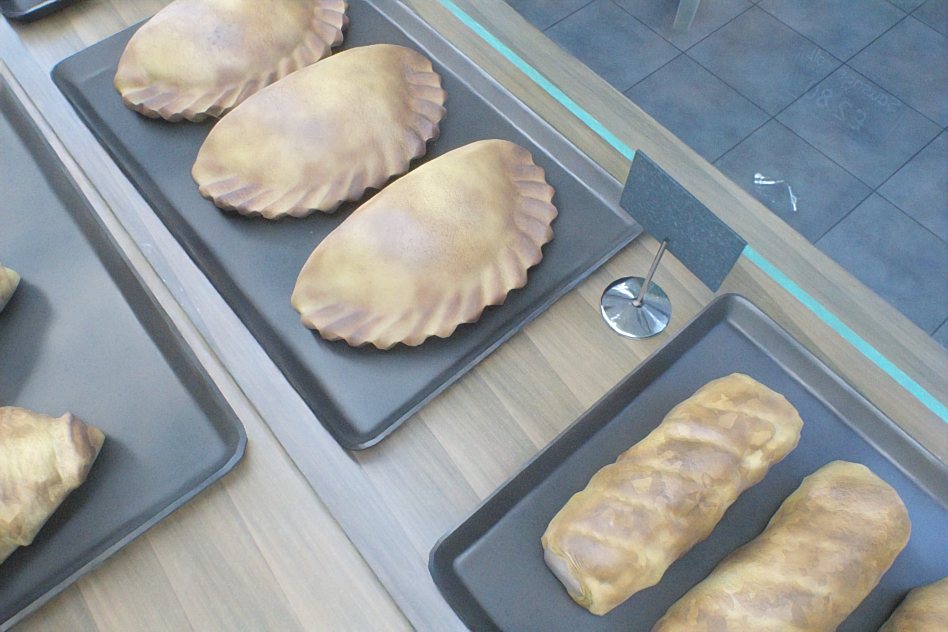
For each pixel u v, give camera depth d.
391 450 0.374
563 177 0.461
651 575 0.311
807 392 0.389
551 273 0.425
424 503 0.361
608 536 0.310
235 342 0.404
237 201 0.432
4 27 0.529
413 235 0.385
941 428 0.382
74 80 0.498
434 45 0.510
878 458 0.371
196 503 0.277
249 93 0.472
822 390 0.386
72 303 0.317
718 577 0.314
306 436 0.378
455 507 0.360
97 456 0.283
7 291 0.307
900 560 0.347
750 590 0.302
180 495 0.263
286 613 0.258
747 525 0.354
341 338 0.392
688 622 0.303
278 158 0.429
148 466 0.282
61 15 0.536
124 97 0.468
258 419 0.294
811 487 0.330
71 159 0.361
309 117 0.427
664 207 0.340
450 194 0.392
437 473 0.369
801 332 0.410
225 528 0.272
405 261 0.386
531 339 0.407
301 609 0.259
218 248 0.433
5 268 0.314
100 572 0.264
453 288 0.397
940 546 0.350
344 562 0.267
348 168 0.440
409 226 0.384
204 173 0.434
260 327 0.395
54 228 0.337
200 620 0.257
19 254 0.329
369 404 0.384
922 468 0.362
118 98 0.492
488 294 0.401
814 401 0.387
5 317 0.313
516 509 0.357
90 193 0.350
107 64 0.507
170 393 0.297
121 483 0.278
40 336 0.309
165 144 0.472
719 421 0.334
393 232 0.384
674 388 0.390
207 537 0.271
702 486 0.321
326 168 0.435
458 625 0.334
